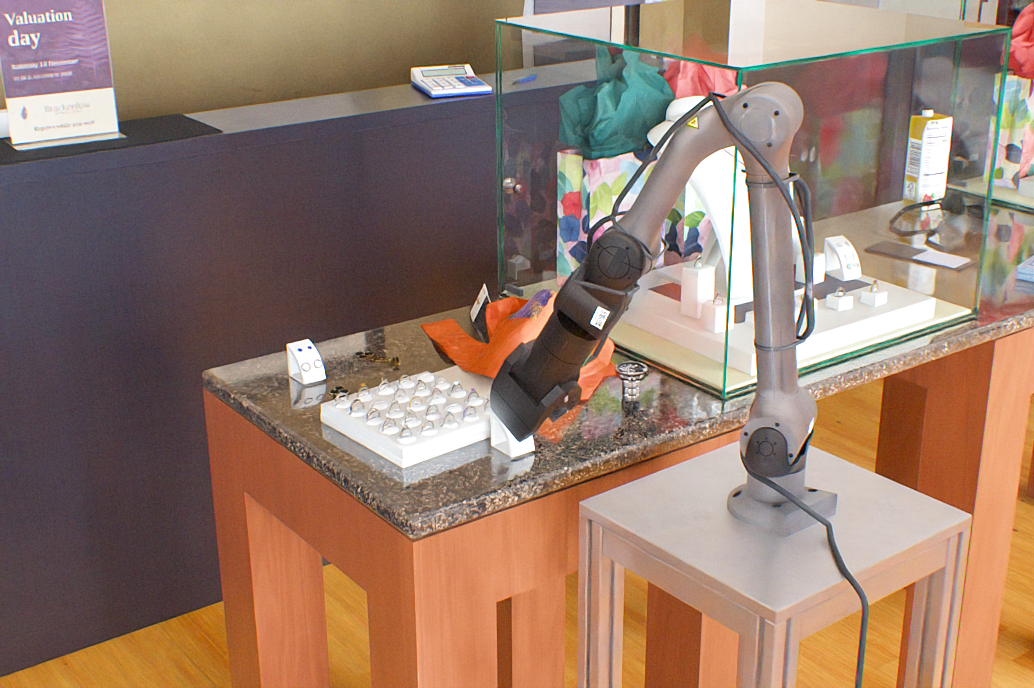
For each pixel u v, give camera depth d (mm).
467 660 1779
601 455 1821
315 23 4669
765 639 1432
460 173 3269
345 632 3104
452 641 1754
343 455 1824
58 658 3016
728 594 1462
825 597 1456
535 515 1776
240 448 2049
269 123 2981
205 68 4485
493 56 5132
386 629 1780
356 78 4821
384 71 4879
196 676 2950
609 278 1559
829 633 3088
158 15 4344
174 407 3003
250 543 2106
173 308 2934
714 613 1490
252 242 2999
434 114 3179
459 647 1764
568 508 1808
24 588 2918
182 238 2900
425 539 1678
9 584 2895
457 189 3278
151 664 2992
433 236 3276
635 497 1644
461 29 5016
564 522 1811
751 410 1566
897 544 1536
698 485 1671
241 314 3034
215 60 4498
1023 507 3634
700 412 1946
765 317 1518
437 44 4975
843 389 2076
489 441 1861
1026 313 2318
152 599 3110
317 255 3104
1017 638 3065
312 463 1846
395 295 3260
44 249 2734
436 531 1685
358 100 3208
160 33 4364
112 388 2905
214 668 2977
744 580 1466
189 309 2957
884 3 5341
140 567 3068
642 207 1534
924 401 3053
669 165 1505
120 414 2933
